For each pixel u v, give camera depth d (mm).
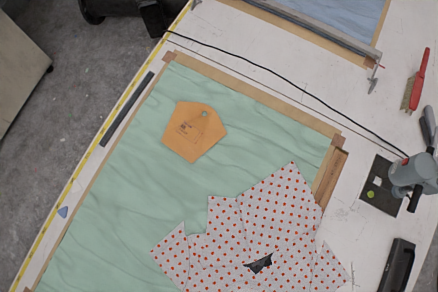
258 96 1013
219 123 964
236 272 842
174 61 1031
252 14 1106
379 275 844
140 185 920
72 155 1863
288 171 916
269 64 1046
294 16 1060
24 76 1770
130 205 904
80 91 1986
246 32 1084
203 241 862
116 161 942
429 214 888
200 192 910
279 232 859
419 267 843
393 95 1005
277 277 847
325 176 928
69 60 2059
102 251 866
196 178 923
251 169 926
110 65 2034
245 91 1019
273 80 1028
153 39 2081
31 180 1822
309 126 980
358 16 1088
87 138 1892
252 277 837
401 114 985
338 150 950
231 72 1040
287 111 996
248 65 1046
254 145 947
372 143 960
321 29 1046
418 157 666
